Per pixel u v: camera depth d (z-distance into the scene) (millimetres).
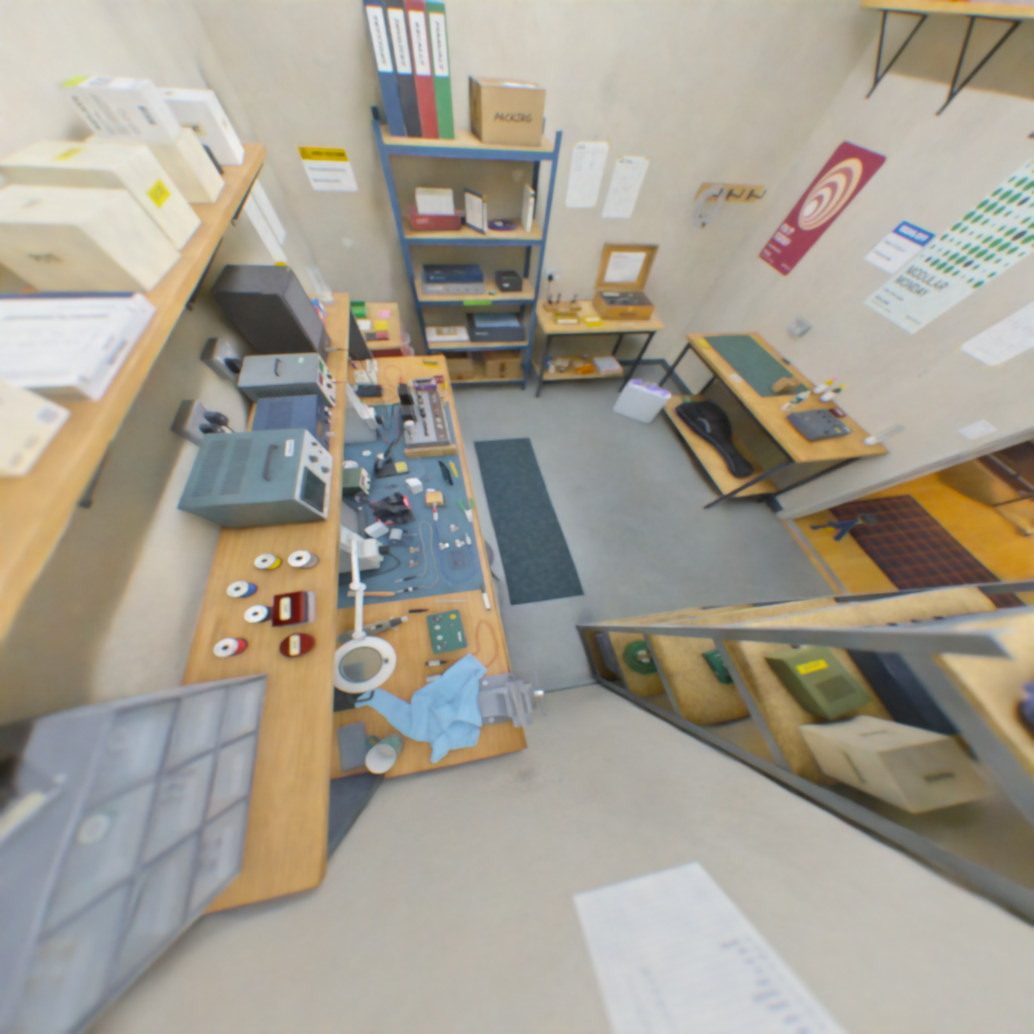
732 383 1999
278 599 687
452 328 2555
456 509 1348
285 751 603
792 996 315
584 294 2579
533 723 1243
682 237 2273
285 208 1743
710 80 1592
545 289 2493
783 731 636
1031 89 1188
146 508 670
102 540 579
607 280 2444
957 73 1289
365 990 381
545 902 462
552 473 2584
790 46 1526
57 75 662
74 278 507
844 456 1719
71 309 453
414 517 1278
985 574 2327
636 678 1346
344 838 686
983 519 2604
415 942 431
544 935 414
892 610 785
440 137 1475
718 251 2404
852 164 1696
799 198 1955
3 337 413
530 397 3057
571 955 385
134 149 566
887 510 2586
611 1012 324
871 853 462
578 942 399
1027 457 2611
